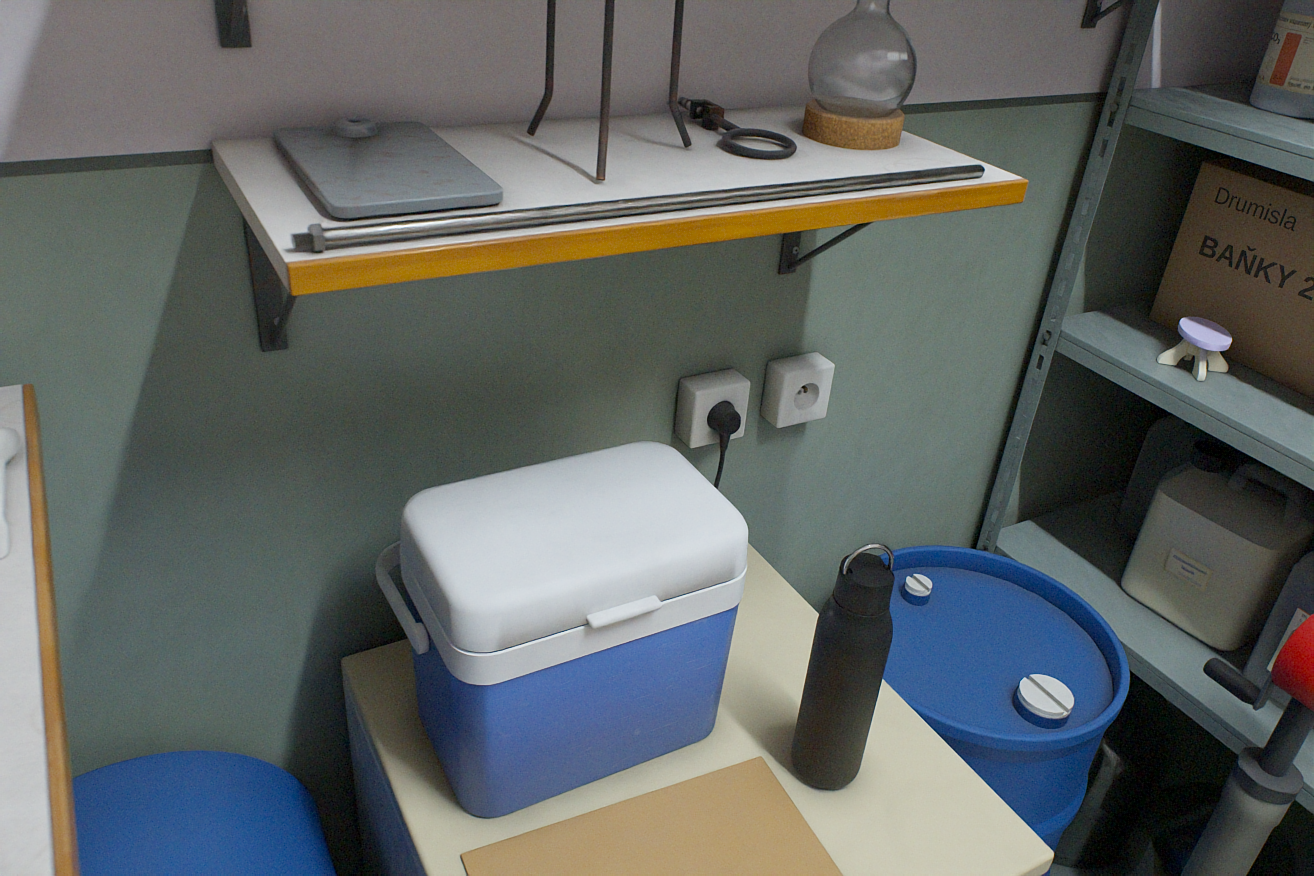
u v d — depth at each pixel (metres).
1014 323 1.520
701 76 1.068
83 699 1.068
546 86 0.911
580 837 0.967
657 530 0.944
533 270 1.082
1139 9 1.287
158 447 0.977
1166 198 1.552
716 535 0.946
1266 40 1.487
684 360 1.243
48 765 0.527
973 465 1.644
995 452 1.657
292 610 1.142
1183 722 1.980
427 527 0.923
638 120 1.029
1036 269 1.484
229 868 0.993
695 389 1.228
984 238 1.398
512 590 0.857
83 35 0.791
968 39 1.217
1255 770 1.246
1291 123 1.246
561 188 0.824
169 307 0.920
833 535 1.554
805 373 1.295
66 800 0.511
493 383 1.126
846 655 0.943
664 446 1.075
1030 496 1.772
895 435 1.511
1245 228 1.388
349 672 1.133
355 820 1.350
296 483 1.067
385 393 1.067
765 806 1.014
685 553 0.927
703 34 1.046
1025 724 1.339
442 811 0.985
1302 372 1.353
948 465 1.611
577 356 1.163
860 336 1.373
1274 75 1.278
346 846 1.366
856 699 0.969
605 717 0.982
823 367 1.307
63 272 0.864
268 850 1.041
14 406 0.821
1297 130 1.214
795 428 1.398
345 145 0.838
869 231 1.289
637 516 0.961
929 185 0.906
